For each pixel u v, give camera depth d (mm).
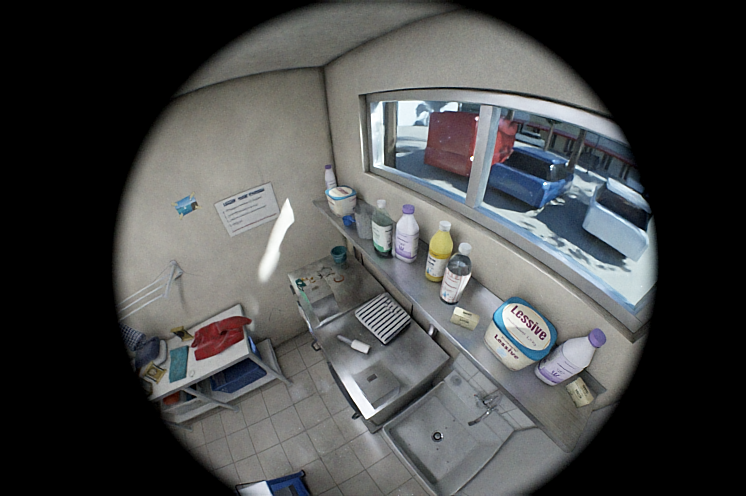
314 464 1254
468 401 1010
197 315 1319
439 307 717
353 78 782
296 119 1063
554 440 347
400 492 1089
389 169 1029
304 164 1285
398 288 817
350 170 1250
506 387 483
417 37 429
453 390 1071
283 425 1498
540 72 262
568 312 458
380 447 1403
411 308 1288
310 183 1398
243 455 1199
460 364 1094
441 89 533
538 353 426
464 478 705
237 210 1162
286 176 1258
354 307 1341
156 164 666
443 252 697
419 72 513
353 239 1037
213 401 1257
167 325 1147
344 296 1406
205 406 1308
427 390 1632
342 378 984
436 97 566
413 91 623
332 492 1074
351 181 1307
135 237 744
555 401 418
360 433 1499
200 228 1051
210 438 1236
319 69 924
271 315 1857
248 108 849
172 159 722
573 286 453
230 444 1249
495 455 758
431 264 757
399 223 799
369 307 1236
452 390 1074
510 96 382
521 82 312
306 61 755
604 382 371
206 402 1337
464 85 431
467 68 391
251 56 487
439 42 393
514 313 527
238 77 696
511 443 747
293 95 953
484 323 656
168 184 775
